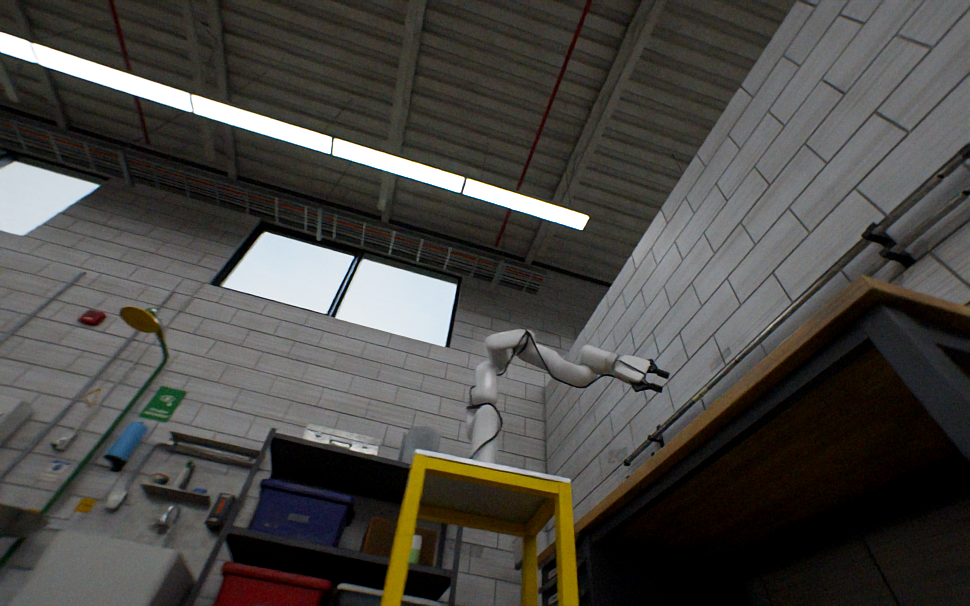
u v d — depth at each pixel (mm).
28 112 5113
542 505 1411
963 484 1050
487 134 4803
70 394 3170
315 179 5364
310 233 5145
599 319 3546
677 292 2543
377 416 3718
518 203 4082
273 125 3797
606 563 1515
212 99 3721
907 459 1110
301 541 2406
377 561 2440
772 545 1472
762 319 1856
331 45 4338
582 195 5187
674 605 1478
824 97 1848
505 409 4126
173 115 4957
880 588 1206
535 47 4169
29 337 3376
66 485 2743
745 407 1033
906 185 1421
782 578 1474
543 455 3893
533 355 1757
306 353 3955
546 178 5046
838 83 1797
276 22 4269
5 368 3178
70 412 3088
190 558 2699
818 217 1713
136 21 4378
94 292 3792
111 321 3648
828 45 1907
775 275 1858
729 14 3860
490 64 4304
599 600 1425
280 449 2931
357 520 3118
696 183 2645
